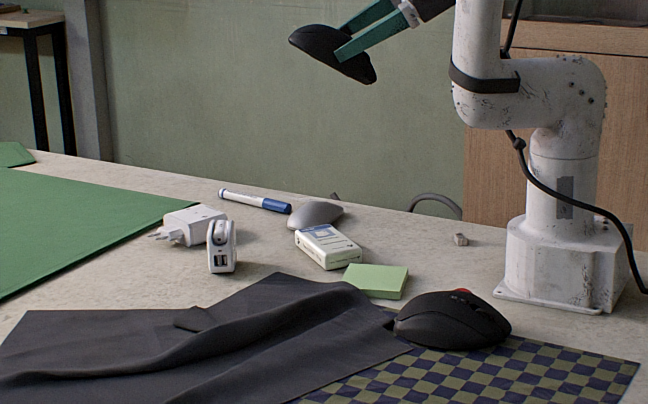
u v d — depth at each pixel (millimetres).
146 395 998
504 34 2282
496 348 1077
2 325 1157
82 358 1074
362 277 1239
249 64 3197
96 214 1496
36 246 1378
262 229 1435
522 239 1174
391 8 1347
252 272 1289
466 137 2406
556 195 1134
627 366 1035
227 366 1051
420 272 1278
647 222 2246
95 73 3468
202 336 1064
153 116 3463
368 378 1022
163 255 1350
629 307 1168
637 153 2211
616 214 2277
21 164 1753
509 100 1102
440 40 2844
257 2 3112
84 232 1425
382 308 1178
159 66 3384
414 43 2887
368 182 3106
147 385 1017
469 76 1085
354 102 3046
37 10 3543
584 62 1127
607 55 2180
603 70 2194
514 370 1031
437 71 2877
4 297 1226
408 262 1309
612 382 1004
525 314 1157
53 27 3448
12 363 1067
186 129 3407
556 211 1158
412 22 1237
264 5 3103
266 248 1366
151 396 996
